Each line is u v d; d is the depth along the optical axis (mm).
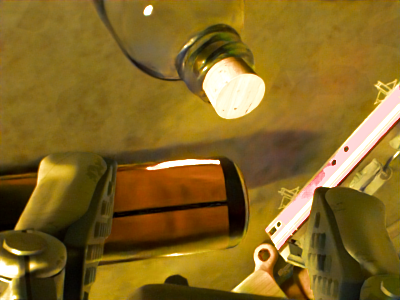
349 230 166
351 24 414
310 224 184
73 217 153
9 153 371
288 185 472
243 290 488
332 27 410
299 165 465
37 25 336
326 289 160
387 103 440
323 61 422
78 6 339
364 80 444
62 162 170
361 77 442
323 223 173
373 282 150
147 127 397
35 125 367
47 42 343
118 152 399
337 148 470
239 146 434
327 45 416
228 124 420
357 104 454
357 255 158
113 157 399
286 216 461
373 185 452
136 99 383
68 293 150
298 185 476
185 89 393
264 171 455
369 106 460
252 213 473
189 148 418
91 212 157
